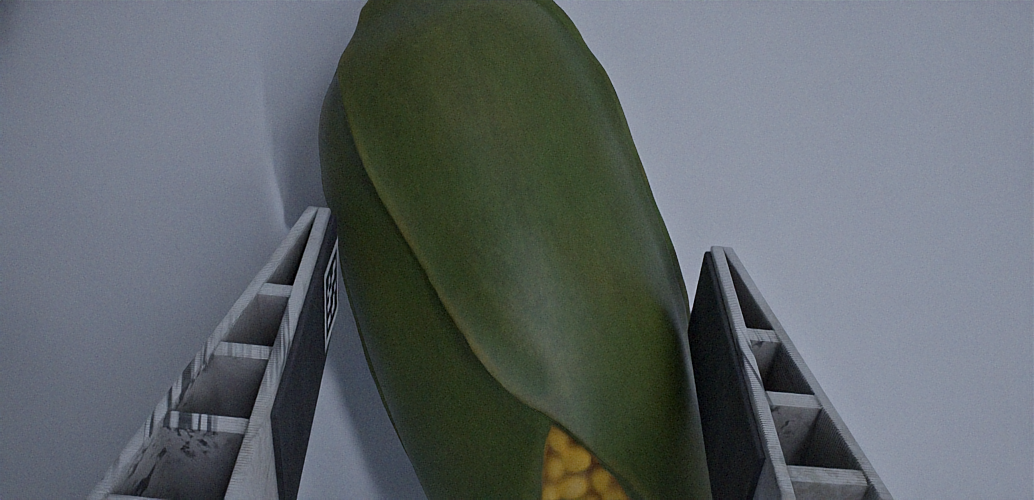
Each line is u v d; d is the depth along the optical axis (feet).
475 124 0.469
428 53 0.480
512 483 0.471
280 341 0.415
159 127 0.639
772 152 0.689
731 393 0.444
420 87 0.474
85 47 0.635
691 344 0.534
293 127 0.649
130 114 0.637
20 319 0.623
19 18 0.630
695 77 0.684
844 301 0.691
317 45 0.653
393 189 0.472
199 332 0.637
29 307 0.624
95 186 0.632
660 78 0.681
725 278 0.492
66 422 0.624
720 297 0.484
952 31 0.709
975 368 0.701
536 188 0.471
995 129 0.710
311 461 0.643
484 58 0.482
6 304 0.622
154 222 0.636
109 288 0.631
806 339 0.687
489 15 0.496
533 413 0.461
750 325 0.485
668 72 0.682
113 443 0.627
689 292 0.678
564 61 0.511
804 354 0.686
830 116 0.695
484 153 0.467
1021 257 0.709
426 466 0.510
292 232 0.483
